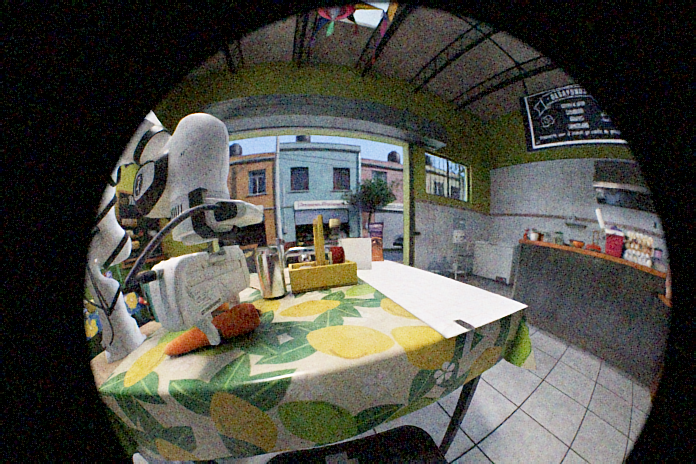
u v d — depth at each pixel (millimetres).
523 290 1783
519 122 2327
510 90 1683
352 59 1540
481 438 676
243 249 1904
